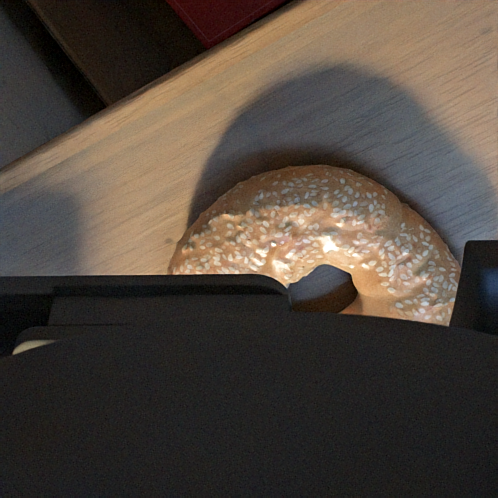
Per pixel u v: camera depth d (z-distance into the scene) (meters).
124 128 0.415
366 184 0.389
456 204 0.399
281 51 0.397
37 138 1.089
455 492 0.073
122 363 0.083
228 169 0.412
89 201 0.426
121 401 0.079
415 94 0.392
